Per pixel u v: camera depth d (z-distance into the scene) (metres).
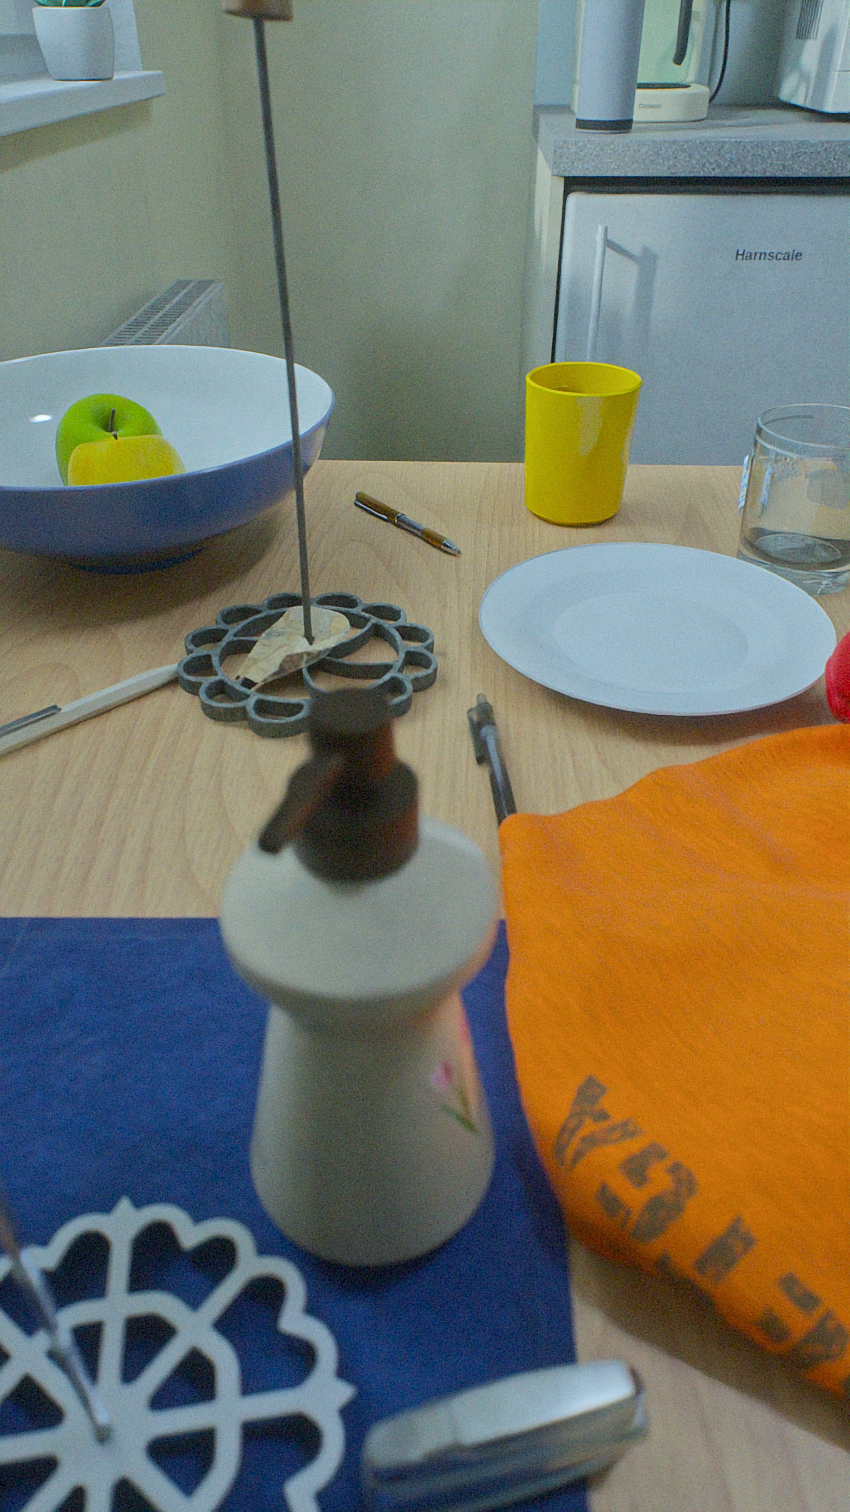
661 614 0.600
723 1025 0.340
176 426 0.761
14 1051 0.352
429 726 0.518
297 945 0.221
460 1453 0.218
